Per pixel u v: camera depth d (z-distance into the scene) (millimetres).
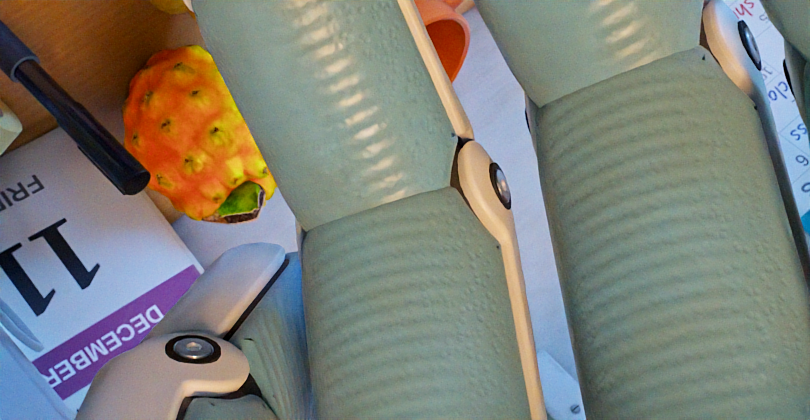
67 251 695
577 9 97
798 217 98
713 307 90
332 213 105
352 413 98
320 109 101
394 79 102
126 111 718
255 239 860
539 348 816
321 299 104
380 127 102
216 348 108
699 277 91
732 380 88
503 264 105
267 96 101
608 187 96
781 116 896
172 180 702
